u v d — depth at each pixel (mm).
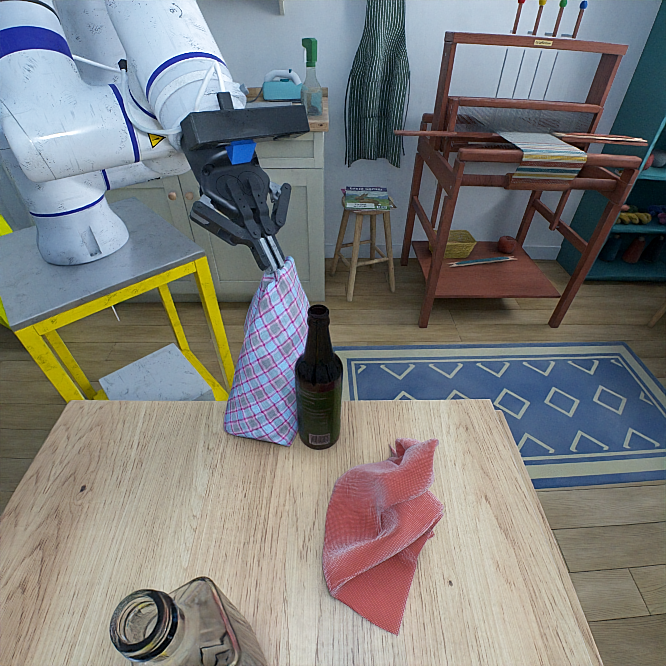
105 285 731
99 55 624
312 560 396
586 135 1443
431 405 556
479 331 1805
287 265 430
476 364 1628
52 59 400
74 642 332
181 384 1215
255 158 415
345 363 1629
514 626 348
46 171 429
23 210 2084
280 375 462
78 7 568
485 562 393
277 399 473
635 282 2159
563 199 1666
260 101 1622
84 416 534
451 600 366
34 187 689
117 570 383
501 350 1696
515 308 1948
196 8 385
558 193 2061
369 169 1972
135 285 768
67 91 413
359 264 1879
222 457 489
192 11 374
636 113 1649
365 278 2151
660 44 1482
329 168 1966
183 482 461
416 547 384
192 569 386
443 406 555
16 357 1645
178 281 1814
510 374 1583
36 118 395
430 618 355
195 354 1672
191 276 1787
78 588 368
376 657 331
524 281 1826
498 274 1872
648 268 2139
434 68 1656
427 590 374
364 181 2016
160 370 1261
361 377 1567
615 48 1297
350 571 357
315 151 1407
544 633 342
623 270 2114
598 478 1219
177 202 1534
